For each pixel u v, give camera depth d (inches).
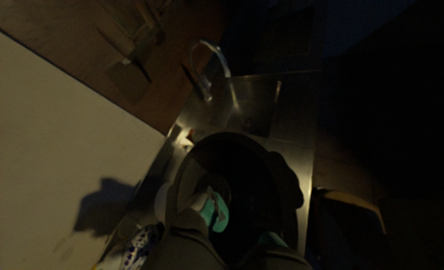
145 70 15.73
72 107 11.35
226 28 31.59
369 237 19.44
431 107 32.27
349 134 37.69
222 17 28.97
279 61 21.36
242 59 27.11
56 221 11.88
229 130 19.35
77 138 12.04
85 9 10.38
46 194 11.00
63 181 11.77
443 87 32.96
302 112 15.22
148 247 14.09
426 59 37.47
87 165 13.11
